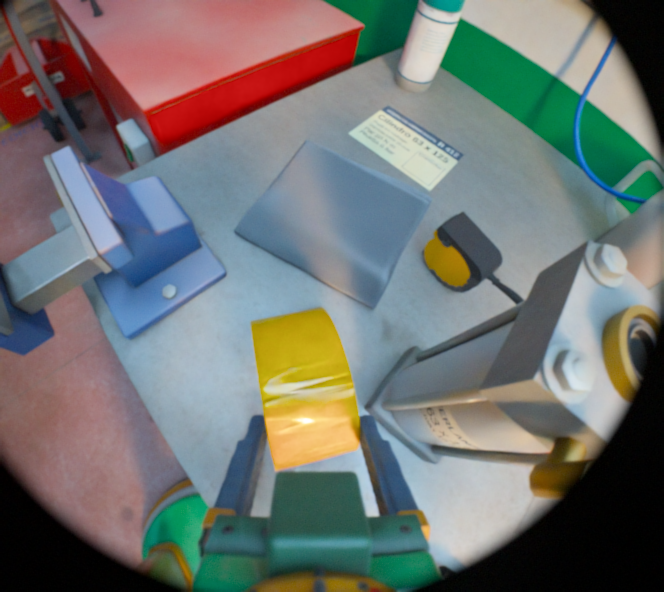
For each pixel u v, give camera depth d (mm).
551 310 120
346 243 380
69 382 1062
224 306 342
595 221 441
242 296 349
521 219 430
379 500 144
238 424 287
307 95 529
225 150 454
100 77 688
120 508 884
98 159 1579
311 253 357
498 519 251
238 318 337
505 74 520
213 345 321
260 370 208
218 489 258
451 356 201
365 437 192
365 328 341
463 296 366
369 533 86
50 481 889
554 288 130
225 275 353
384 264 370
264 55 557
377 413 274
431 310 355
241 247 379
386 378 308
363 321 344
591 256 122
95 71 707
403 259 386
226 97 558
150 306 322
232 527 110
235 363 314
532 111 517
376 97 540
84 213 238
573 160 502
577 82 435
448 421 187
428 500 262
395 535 104
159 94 487
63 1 655
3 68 1370
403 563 89
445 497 263
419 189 443
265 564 92
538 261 398
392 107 529
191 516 765
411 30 486
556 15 405
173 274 341
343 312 348
